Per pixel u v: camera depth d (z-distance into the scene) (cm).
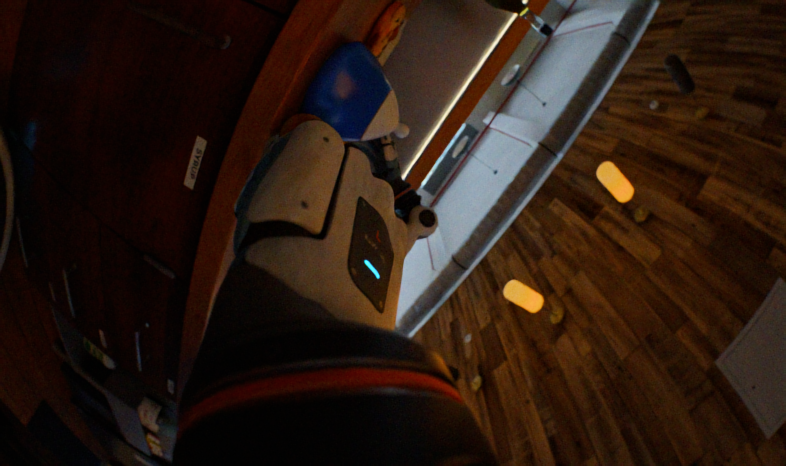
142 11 19.2
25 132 25.9
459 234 568.7
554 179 261.5
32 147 27.5
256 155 27.7
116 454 108.8
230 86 27.5
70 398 78.7
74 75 23.9
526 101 581.2
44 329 59.4
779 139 65.3
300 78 25.6
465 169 721.8
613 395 115.1
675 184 134.8
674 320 104.7
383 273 10.3
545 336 183.1
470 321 273.3
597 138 225.4
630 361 117.5
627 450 89.2
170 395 55.4
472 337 256.9
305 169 8.6
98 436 95.5
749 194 82.9
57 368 68.4
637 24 250.4
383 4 35.0
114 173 31.1
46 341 60.6
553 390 151.8
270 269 5.9
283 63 23.9
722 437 51.6
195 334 39.1
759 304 63.0
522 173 350.0
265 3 23.9
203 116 28.8
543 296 205.3
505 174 517.2
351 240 9.0
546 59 581.5
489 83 74.3
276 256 6.1
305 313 5.3
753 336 60.3
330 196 9.0
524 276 237.2
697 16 132.2
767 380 44.7
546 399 152.2
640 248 145.0
